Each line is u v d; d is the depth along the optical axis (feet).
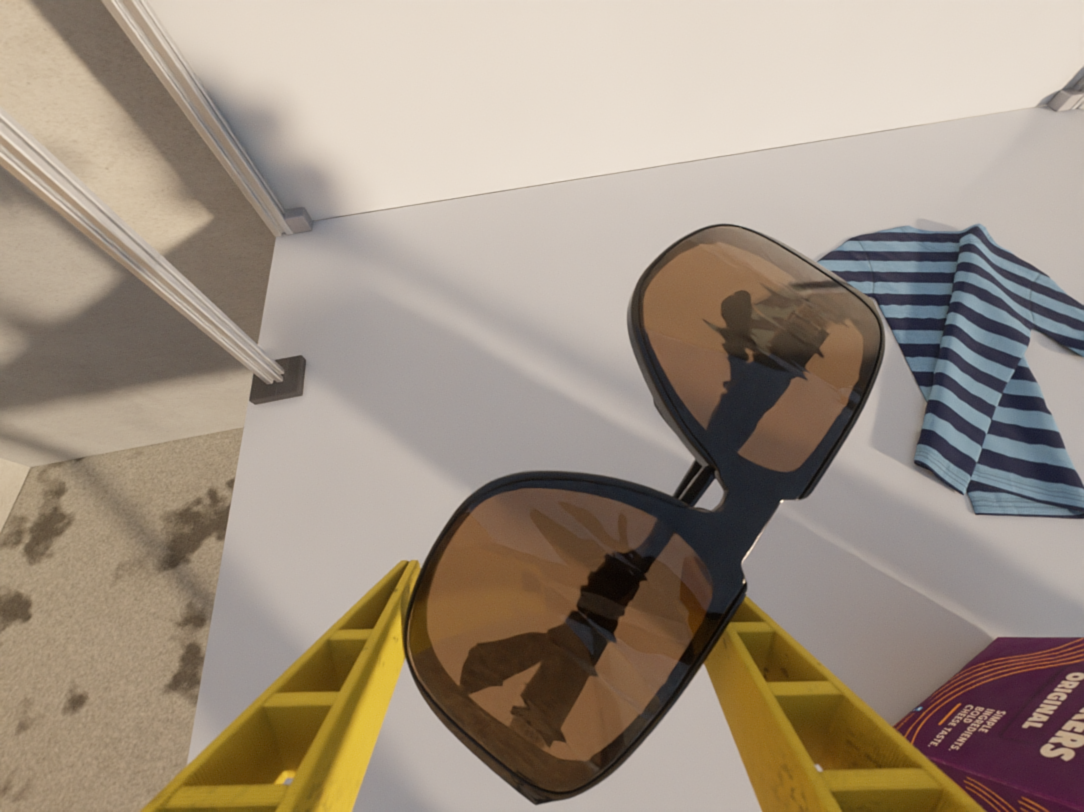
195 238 2.665
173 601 3.712
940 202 2.147
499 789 1.028
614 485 0.256
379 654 0.242
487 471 1.452
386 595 0.293
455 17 1.617
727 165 2.356
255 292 3.110
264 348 1.754
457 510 0.257
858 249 1.970
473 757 1.060
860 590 1.236
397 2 1.544
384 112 1.837
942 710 0.992
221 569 1.306
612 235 2.072
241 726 0.192
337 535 1.352
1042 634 1.169
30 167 0.862
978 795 0.808
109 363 3.405
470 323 1.800
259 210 1.987
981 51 2.216
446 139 1.990
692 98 2.085
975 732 0.876
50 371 3.348
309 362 1.712
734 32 1.877
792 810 0.180
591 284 1.903
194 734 1.096
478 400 1.601
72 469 4.387
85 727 3.263
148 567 3.865
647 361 0.264
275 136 1.821
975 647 1.157
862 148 2.413
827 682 0.212
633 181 2.298
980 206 2.124
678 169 2.347
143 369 3.540
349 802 0.204
